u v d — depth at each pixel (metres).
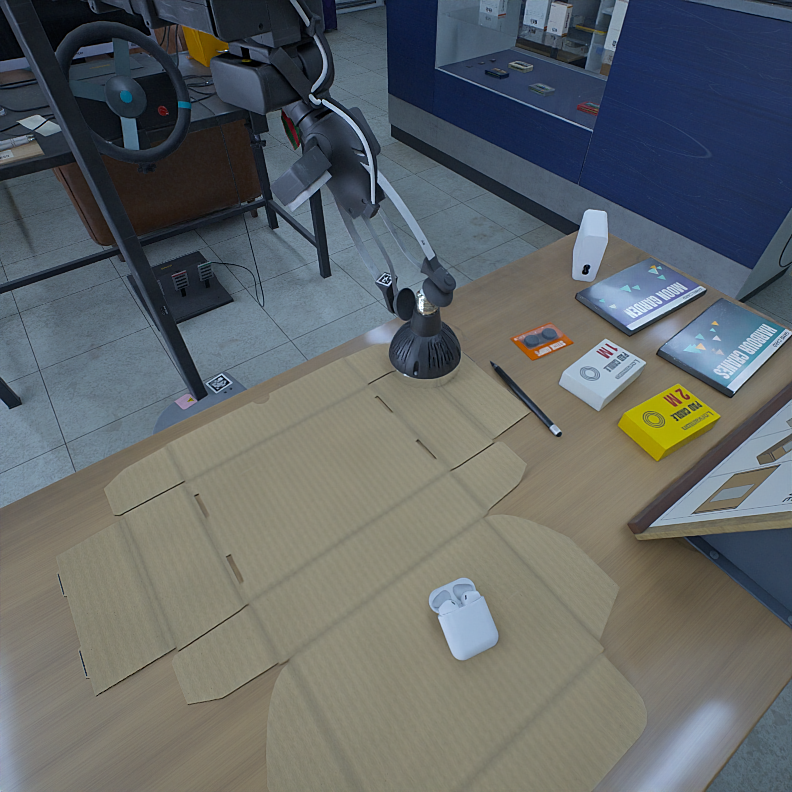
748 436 0.546
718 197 1.711
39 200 2.588
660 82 1.696
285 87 0.459
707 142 1.662
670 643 0.432
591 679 0.412
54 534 0.504
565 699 0.403
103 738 0.391
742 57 1.484
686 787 0.368
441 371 0.609
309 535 0.497
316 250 2.262
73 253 2.263
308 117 0.503
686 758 0.379
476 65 2.523
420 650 0.427
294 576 0.471
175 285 1.894
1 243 2.323
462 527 0.502
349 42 4.417
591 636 0.434
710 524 0.405
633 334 0.692
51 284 2.111
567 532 0.500
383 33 4.597
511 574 0.470
